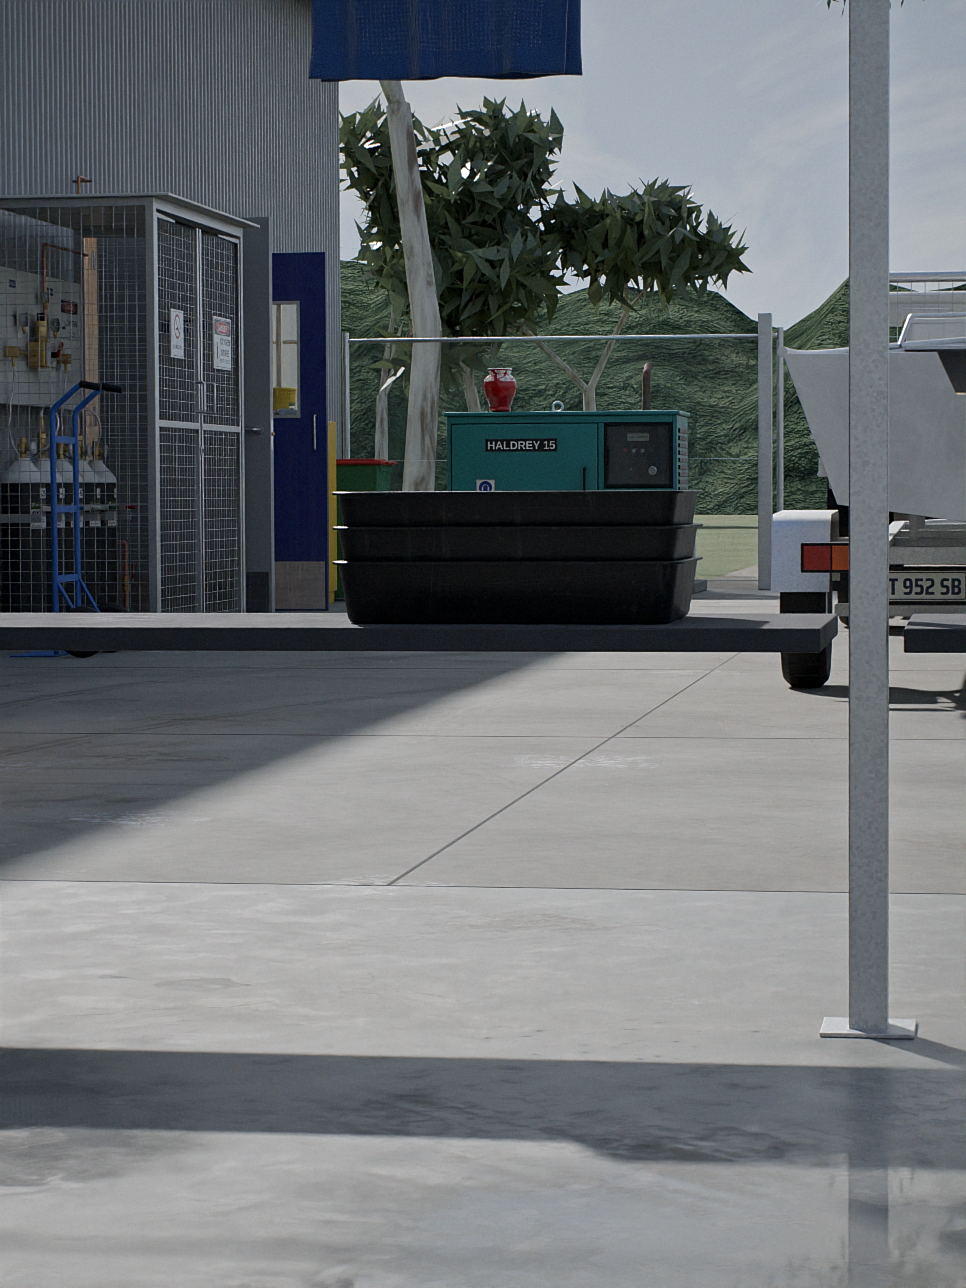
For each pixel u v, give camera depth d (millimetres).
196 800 7157
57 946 4855
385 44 4347
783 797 7160
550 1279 2786
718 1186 3156
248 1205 3082
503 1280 2784
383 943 4870
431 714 9897
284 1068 3815
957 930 4983
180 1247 2911
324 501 18305
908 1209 3051
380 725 9439
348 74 4355
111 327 16194
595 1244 2915
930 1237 2936
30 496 14158
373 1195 3123
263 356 15931
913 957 4697
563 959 4694
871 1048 3933
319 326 18262
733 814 6789
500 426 21597
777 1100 3600
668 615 3949
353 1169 3244
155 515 14053
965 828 6485
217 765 8076
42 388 15147
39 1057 3898
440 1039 4012
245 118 19882
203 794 7299
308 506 18325
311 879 5682
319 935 4962
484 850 6129
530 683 11477
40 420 14134
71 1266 2842
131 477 16197
